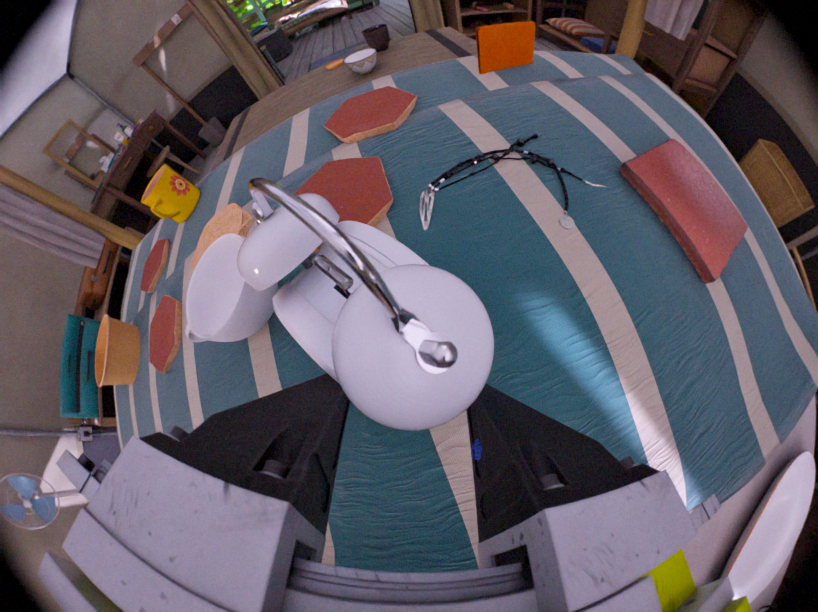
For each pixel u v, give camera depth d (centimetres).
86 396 52.0
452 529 14.3
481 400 7.7
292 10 193.9
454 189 21.4
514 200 19.8
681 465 10.2
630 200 17.0
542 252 18.2
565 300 17.0
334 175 23.8
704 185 12.9
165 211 29.9
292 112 53.9
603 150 18.8
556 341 16.5
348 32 182.4
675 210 13.8
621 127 18.8
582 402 15.0
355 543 15.2
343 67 56.5
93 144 62.6
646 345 14.4
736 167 12.5
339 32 192.1
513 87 23.5
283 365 21.4
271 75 121.0
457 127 23.3
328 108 30.9
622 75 20.5
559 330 16.7
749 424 7.8
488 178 20.9
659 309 14.6
